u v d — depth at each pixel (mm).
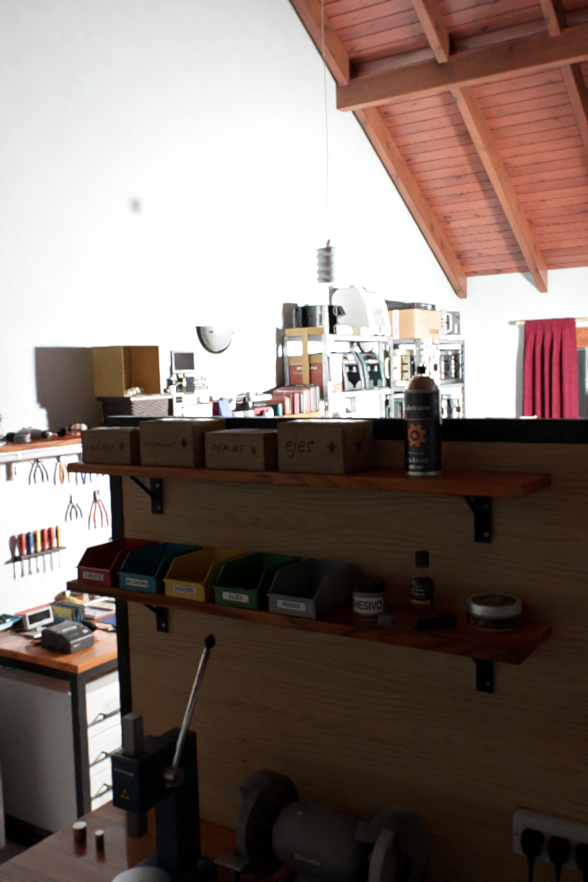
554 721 1471
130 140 4288
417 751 1620
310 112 5689
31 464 3784
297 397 5137
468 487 1357
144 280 4392
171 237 4559
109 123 4166
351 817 1555
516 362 7581
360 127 6264
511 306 7563
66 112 3938
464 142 6305
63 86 3921
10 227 3690
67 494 3961
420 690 1606
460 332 7105
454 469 1532
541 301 7417
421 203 6919
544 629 1423
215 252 4874
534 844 1450
